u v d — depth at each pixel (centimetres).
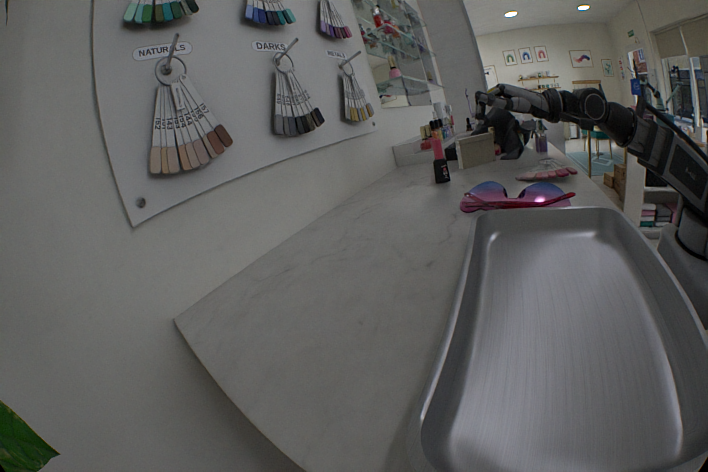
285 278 26.5
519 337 10.9
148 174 20.5
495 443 6.5
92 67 13.3
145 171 20.2
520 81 460.5
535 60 410.0
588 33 280.6
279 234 38.2
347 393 11.6
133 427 15.8
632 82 179.4
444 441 7.4
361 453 8.2
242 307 22.9
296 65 37.7
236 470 26.2
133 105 18.0
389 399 10.6
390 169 69.1
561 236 17.1
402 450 7.9
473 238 18.0
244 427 29.5
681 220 20.2
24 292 8.1
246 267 32.6
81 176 14.9
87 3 9.0
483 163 48.5
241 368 14.9
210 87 25.7
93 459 8.7
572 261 13.9
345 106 46.7
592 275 11.7
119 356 17.2
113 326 17.3
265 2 28.7
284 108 34.4
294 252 32.8
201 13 22.2
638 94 176.9
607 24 226.2
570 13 250.1
